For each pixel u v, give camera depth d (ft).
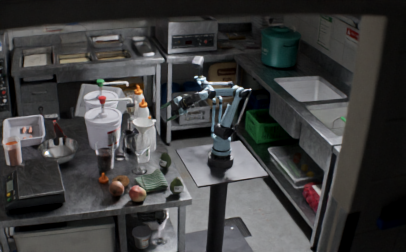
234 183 14.113
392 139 4.493
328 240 5.136
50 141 9.253
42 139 9.570
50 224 9.005
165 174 8.891
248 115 15.240
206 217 12.644
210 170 9.890
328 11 3.645
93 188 8.368
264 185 14.081
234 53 15.064
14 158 8.752
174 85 16.887
